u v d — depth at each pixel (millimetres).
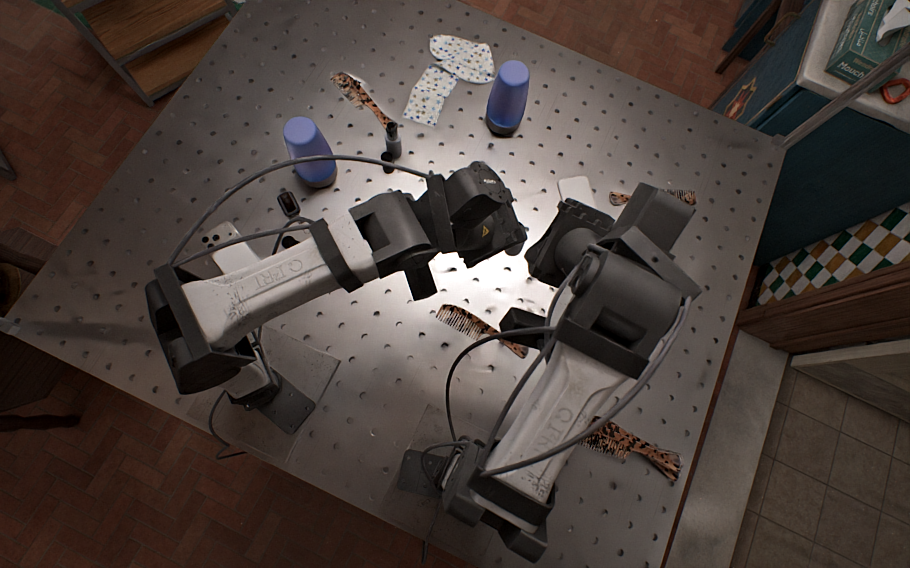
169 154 975
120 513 1450
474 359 910
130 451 1496
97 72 1832
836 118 1122
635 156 1051
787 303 1509
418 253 480
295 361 873
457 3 1126
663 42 2063
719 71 2023
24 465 1465
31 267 1112
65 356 859
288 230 459
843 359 1490
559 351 380
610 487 867
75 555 1413
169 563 1425
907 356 1306
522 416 410
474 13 1122
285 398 846
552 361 400
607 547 840
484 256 642
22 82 1800
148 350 874
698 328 958
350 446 854
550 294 954
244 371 608
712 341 953
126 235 925
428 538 757
